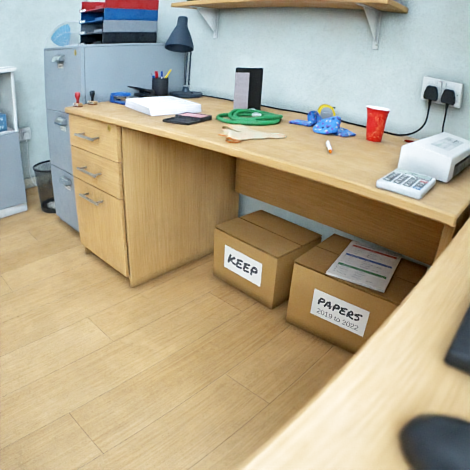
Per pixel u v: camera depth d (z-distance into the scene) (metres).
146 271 1.753
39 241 2.044
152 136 1.535
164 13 2.079
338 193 1.617
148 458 0.975
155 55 1.911
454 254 0.555
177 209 1.773
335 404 0.304
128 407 1.134
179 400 1.181
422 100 1.337
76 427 1.036
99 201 1.621
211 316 1.583
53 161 2.111
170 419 1.110
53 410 1.078
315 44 1.553
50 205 2.405
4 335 1.349
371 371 0.339
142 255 1.705
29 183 2.762
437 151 0.880
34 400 1.100
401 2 1.256
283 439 0.271
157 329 1.486
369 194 0.815
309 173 0.901
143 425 1.078
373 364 0.347
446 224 0.720
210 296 1.707
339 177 0.856
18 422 1.011
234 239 1.688
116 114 1.445
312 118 1.385
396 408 0.298
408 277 1.383
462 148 0.972
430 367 0.341
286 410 1.168
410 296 0.451
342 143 1.172
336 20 1.454
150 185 1.613
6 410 1.042
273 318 1.593
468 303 0.438
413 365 0.345
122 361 1.314
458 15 1.141
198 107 1.517
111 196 1.572
